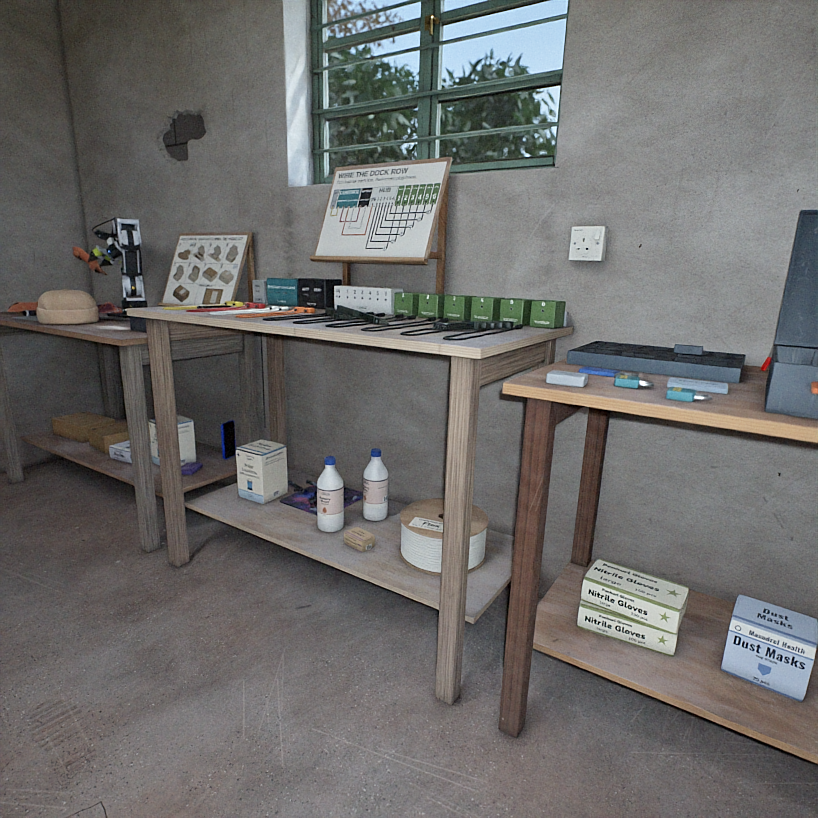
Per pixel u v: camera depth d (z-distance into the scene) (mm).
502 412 1702
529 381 1041
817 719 1051
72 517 2216
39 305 2035
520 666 1180
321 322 1415
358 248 1696
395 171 1675
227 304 1860
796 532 1335
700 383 1019
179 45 2142
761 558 1389
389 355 1895
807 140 1173
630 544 1566
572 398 959
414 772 1139
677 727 1273
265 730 1231
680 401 912
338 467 2140
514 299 1471
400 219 1633
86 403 2925
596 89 1374
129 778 1108
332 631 1571
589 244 1420
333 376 2057
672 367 1140
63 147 2632
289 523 1783
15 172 2487
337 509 1716
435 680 1395
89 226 2745
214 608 1659
